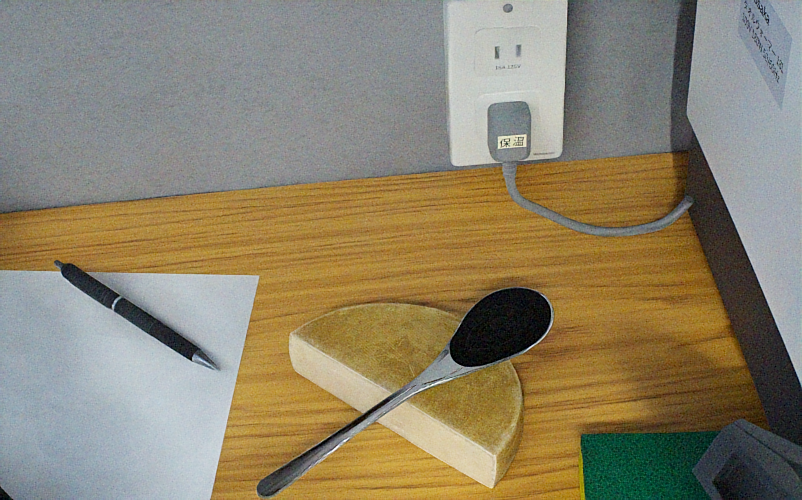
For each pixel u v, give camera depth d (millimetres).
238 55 784
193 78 792
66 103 795
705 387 701
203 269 792
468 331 695
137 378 725
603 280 768
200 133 820
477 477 659
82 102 796
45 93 789
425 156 848
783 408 632
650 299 755
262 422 698
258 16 768
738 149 658
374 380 678
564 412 693
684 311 746
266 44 781
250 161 838
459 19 743
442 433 659
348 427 653
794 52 558
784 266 603
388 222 817
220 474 672
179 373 727
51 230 827
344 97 812
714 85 689
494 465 644
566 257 785
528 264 782
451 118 789
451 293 766
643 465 633
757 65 611
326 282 778
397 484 662
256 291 775
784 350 625
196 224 824
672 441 644
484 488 658
